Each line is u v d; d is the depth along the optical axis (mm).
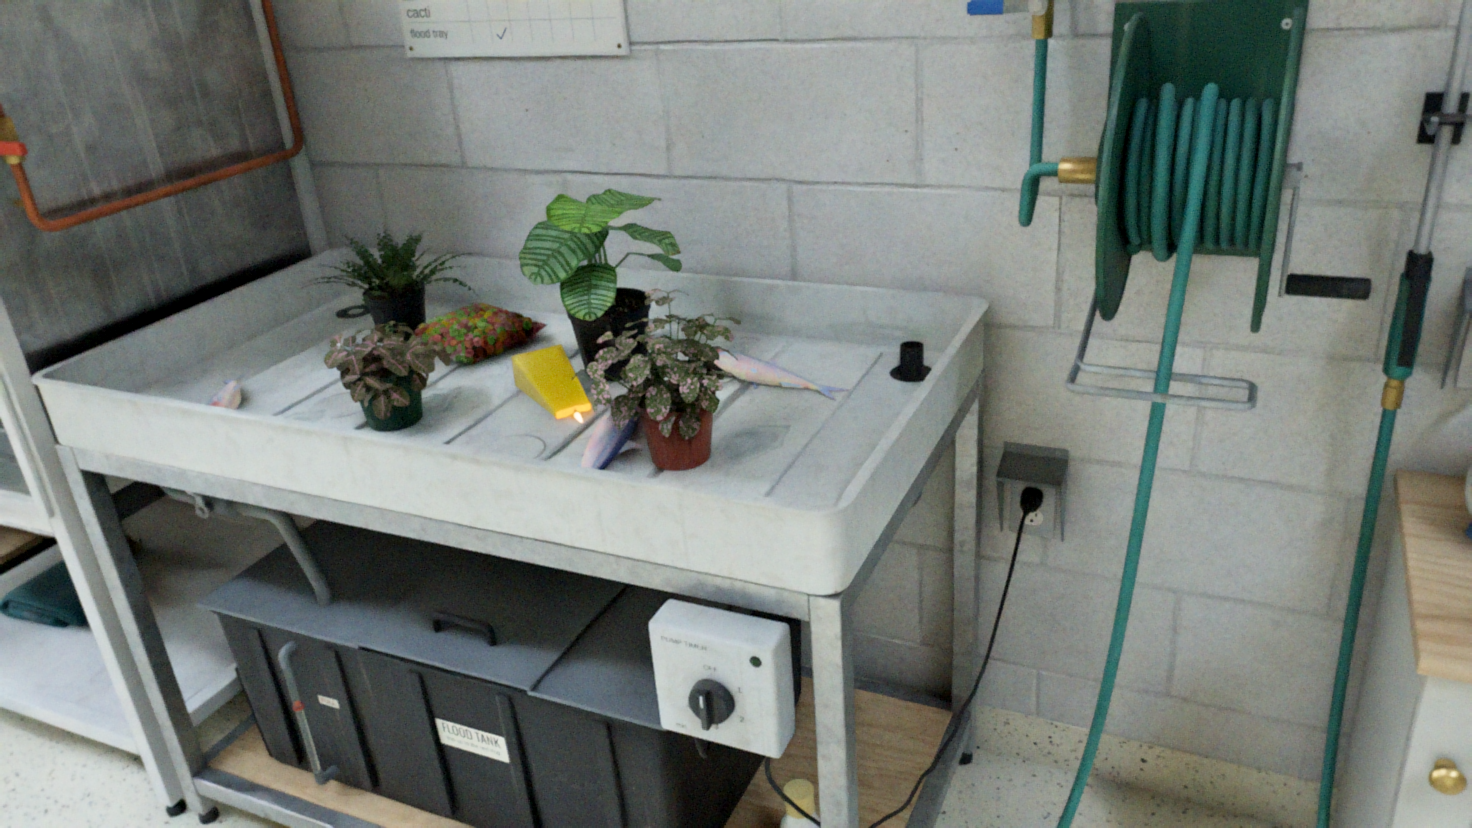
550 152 1865
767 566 1184
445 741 1693
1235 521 1632
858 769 1827
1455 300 1394
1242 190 1168
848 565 1172
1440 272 1388
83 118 1706
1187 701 1792
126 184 1783
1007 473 1708
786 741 1241
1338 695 1604
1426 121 1276
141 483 1894
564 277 1542
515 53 1805
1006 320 1651
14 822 2027
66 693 2077
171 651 2172
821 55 1601
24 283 1655
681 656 1226
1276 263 1462
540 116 1843
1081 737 1903
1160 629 1758
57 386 1588
